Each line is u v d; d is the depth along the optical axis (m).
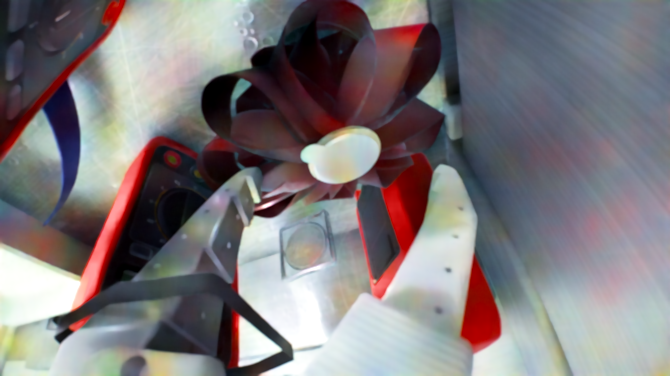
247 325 0.254
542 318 0.127
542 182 0.095
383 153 0.118
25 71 0.050
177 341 0.051
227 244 0.074
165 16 0.105
